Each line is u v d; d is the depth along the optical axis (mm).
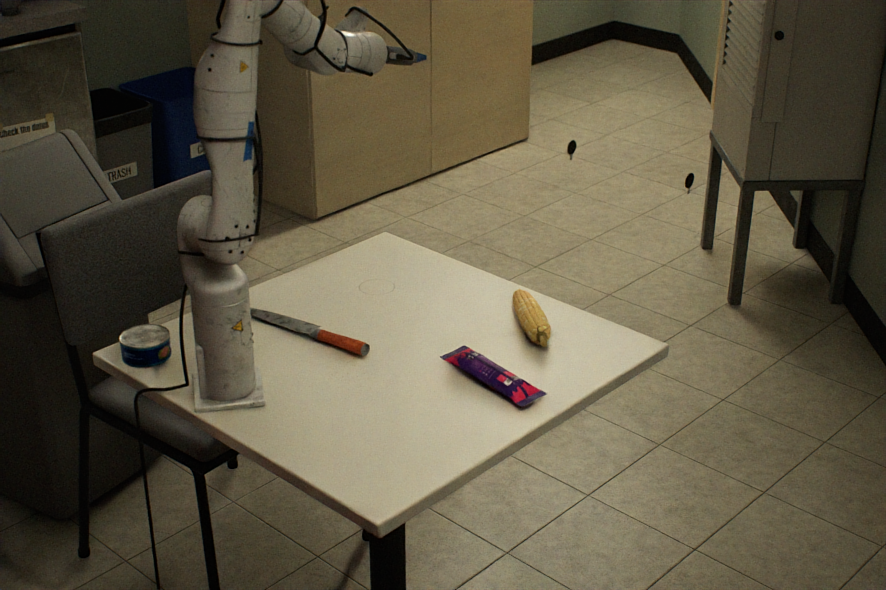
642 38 6627
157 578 2272
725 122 4018
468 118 5021
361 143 4618
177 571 2828
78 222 2550
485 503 3055
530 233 4485
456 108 4948
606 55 6484
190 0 4660
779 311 3954
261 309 2357
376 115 4630
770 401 3477
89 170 2904
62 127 3752
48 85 3675
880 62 3643
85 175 2890
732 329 3848
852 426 3366
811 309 3966
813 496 3085
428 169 4939
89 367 2912
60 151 2873
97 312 2613
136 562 2856
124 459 3092
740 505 3051
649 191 4839
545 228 4525
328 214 4634
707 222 4320
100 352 2211
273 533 2950
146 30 4597
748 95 3765
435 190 4845
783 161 3774
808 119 3716
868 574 2826
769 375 3602
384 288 2437
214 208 1888
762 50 3619
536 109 5712
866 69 3652
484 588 2777
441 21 4730
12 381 2850
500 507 3041
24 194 2764
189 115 4433
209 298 1963
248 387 2059
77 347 2864
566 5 6378
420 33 4666
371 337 2261
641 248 4373
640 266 4244
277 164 4627
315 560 2862
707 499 3072
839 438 3314
